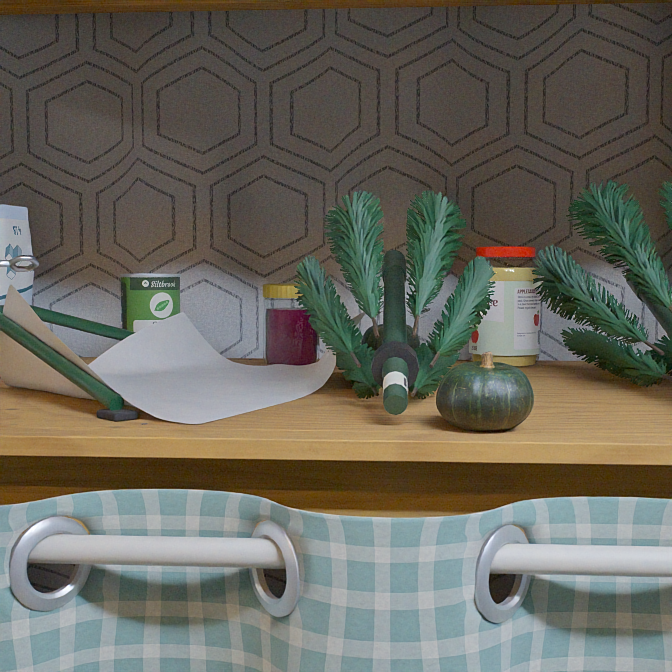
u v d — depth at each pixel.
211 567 0.690
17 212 1.155
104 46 1.454
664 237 1.379
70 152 1.472
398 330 0.903
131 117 1.432
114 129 1.458
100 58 1.457
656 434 0.743
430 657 0.622
